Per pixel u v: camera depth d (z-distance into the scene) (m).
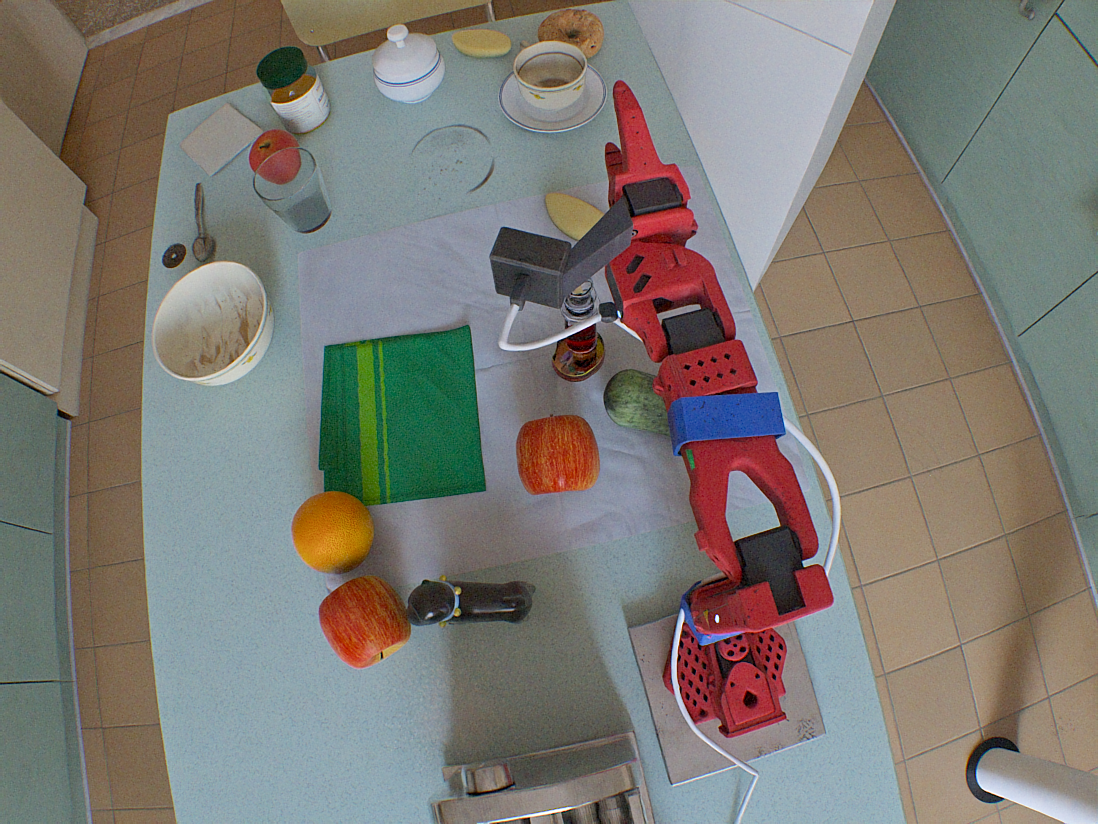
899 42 1.443
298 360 0.679
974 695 1.185
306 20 0.997
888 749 0.512
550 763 0.475
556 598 0.582
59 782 1.088
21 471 1.245
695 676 0.521
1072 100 0.962
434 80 0.754
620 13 0.831
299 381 0.671
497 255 0.355
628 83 0.782
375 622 0.517
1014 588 1.252
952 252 1.542
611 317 0.409
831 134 1.220
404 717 0.553
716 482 0.349
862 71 1.173
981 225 1.357
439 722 0.550
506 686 0.558
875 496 1.351
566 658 0.563
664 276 0.384
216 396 0.672
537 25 0.830
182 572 0.609
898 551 1.307
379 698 0.560
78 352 1.592
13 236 1.291
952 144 1.376
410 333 0.679
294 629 0.585
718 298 0.380
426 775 0.534
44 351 1.368
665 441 0.623
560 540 0.598
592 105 0.754
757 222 1.250
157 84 1.967
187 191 0.775
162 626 0.591
